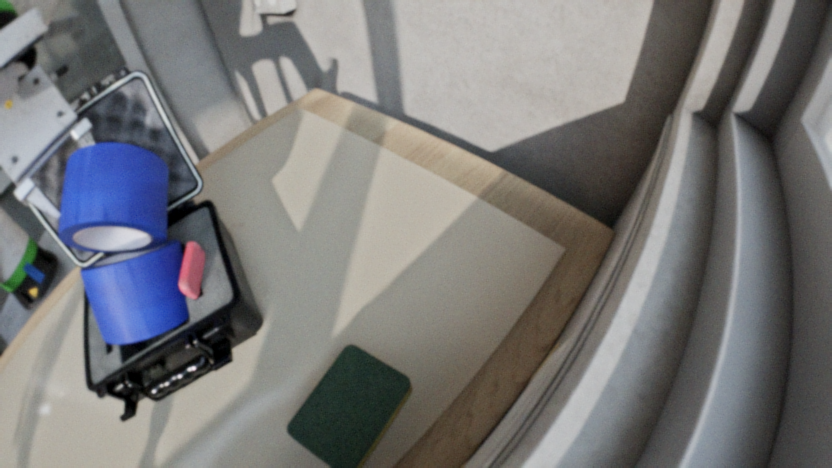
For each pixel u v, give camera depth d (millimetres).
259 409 265
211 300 267
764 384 66
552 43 367
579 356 140
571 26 331
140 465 221
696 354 95
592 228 359
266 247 380
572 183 501
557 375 145
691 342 105
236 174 473
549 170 520
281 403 269
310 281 346
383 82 664
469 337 296
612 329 121
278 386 279
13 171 142
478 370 276
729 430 62
